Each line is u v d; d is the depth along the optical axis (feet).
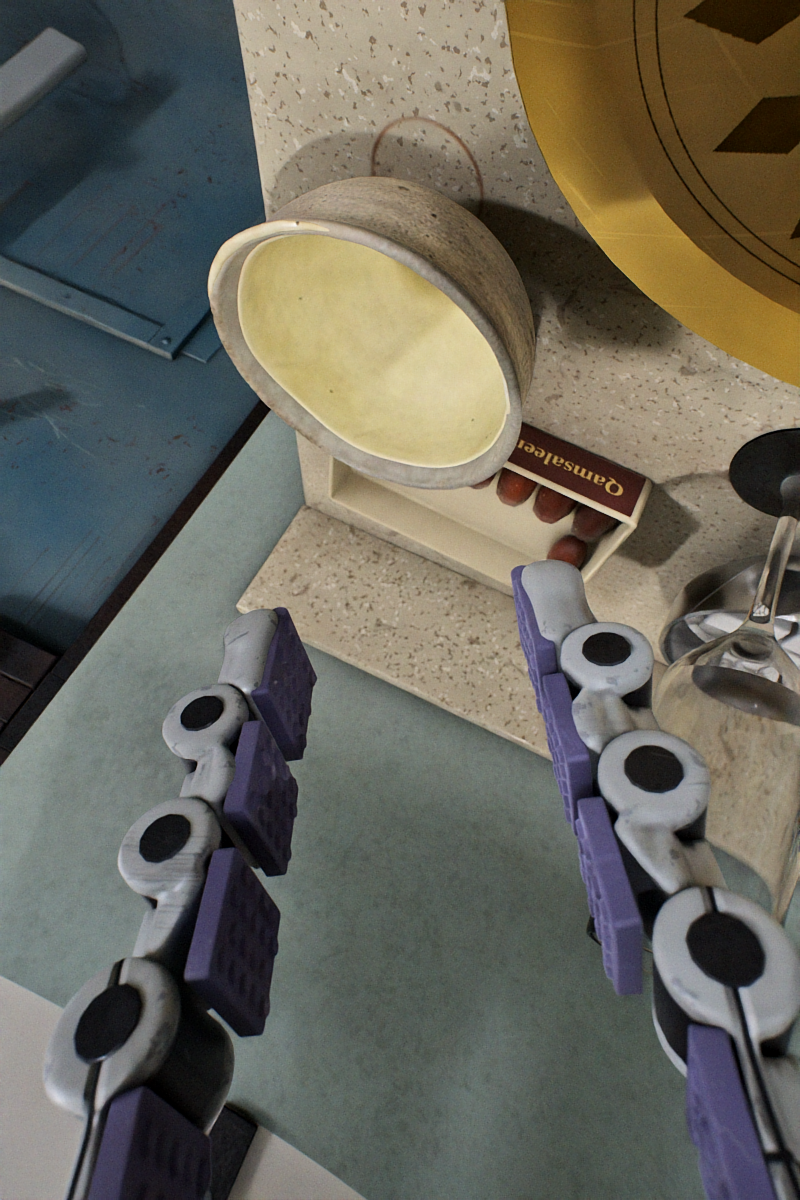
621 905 0.290
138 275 2.575
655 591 1.445
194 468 2.246
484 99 0.807
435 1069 1.339
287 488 1.874
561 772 0.362
